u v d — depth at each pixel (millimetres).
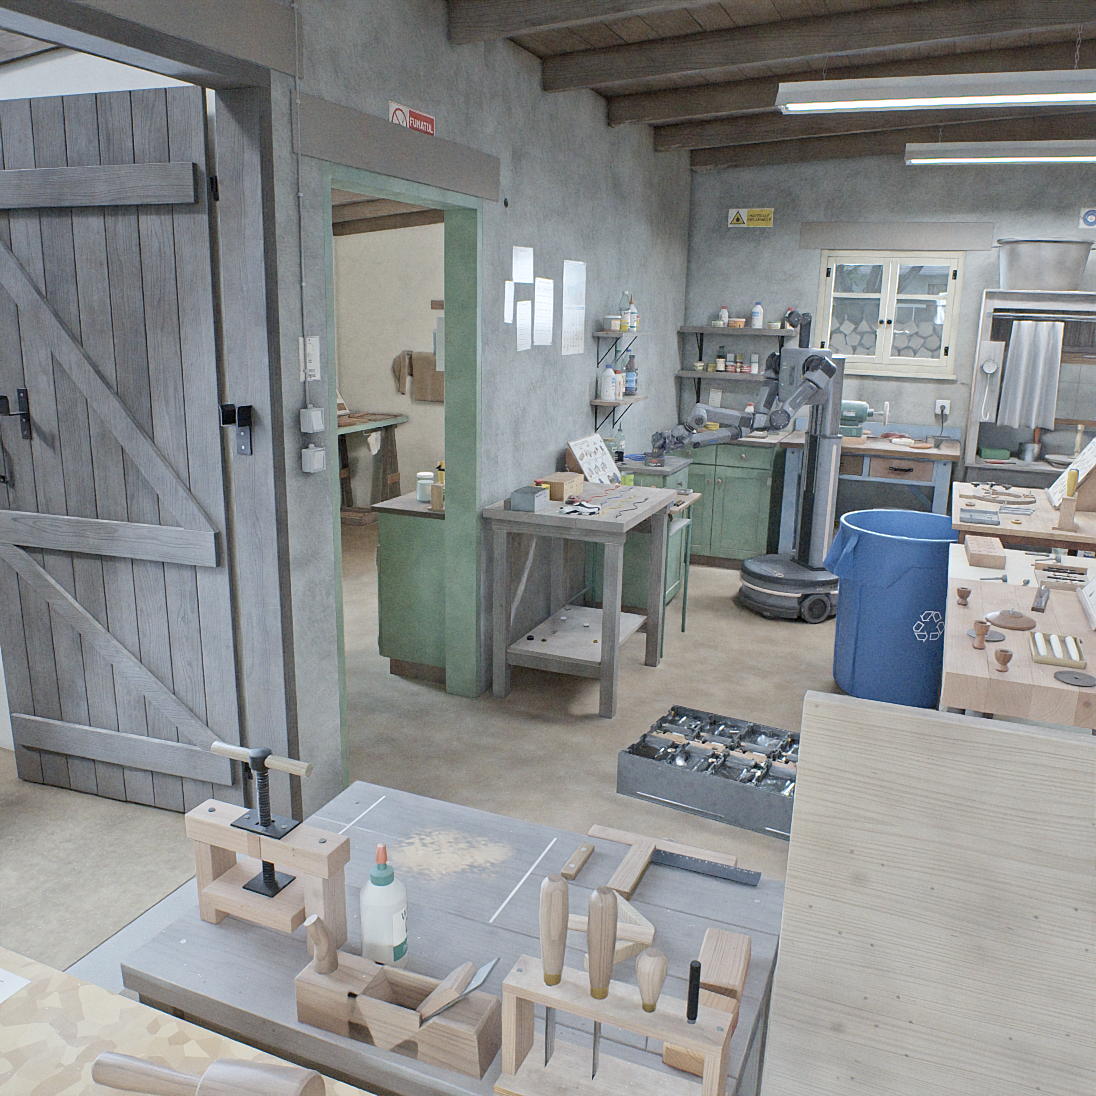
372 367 7756
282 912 1208
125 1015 1118
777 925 1320
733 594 5859
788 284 6379
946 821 759
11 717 3288
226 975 1194
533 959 1046
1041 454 5846
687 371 6552
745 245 6430
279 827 1234
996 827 744
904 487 6380
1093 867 722
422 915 1327
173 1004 1187
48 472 3020
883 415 5847
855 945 812
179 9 2218
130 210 2717
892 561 4047
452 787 3440
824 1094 856
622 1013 967
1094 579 2962
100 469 2957
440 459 7701
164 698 3066
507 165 3908
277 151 2611
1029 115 4876
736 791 3189
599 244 4990
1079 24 3336
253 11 2446
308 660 3028
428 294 7419
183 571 2955
